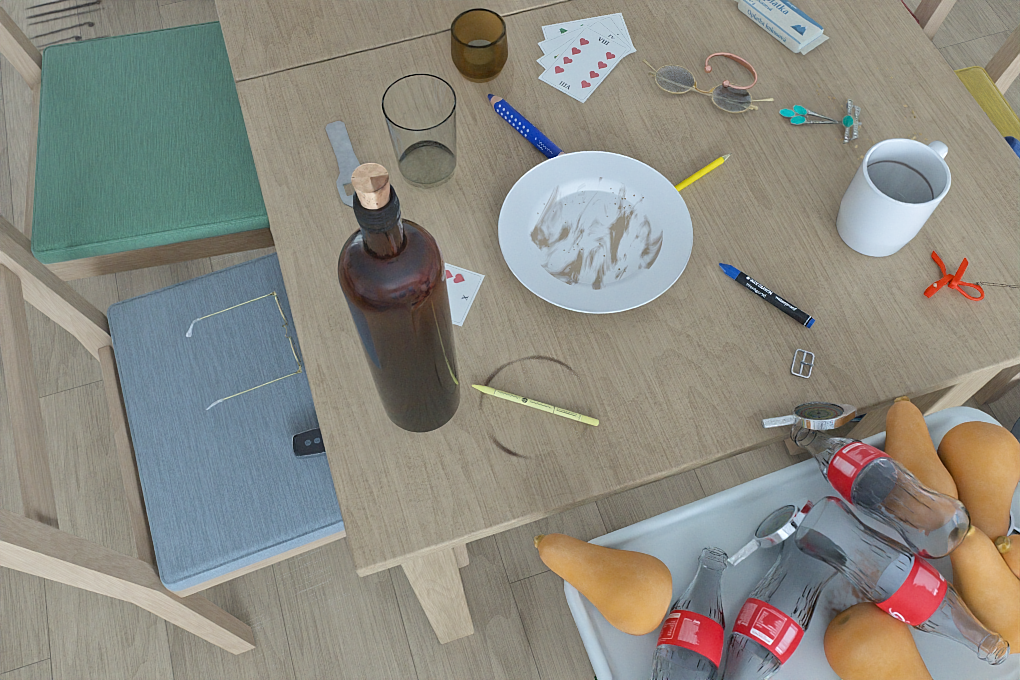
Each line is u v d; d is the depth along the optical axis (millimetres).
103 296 1769
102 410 1656
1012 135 1332
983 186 944
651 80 1019
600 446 816
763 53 1036
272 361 1175
